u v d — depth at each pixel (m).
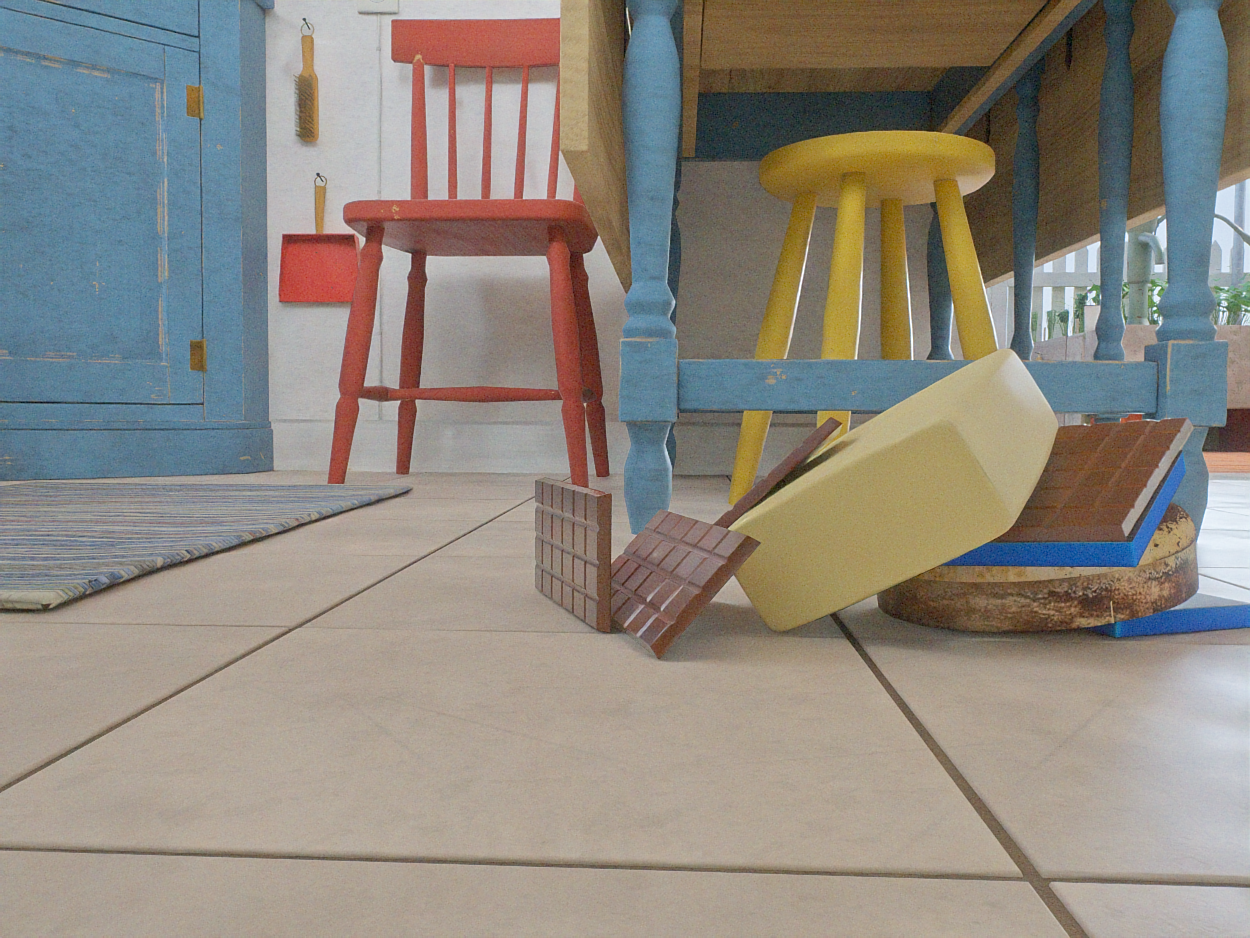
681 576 0.556
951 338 2.131
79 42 1.855
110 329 1.909
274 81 2.173
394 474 2.101
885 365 1.044
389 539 1.012
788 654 0.536
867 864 0.285
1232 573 0.830
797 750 0.382
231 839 0.298
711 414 2.161
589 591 0.595
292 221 2.186
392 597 0.693
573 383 1.688
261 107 2.147
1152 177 1.241
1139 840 0.302
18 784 0.340
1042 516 0.550
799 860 0.287
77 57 1.854
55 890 0.265
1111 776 0.356
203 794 0.333
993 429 0.529
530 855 0.289
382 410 2.197
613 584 0.636
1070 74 1.508
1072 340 4.419
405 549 0.938
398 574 0.792
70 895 0.263
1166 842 0.301
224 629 0.585
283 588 0.725
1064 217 1.526
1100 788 0.344
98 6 1.872
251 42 2.094
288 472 2.144
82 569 0.738
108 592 0.704
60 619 0.611
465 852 0.290
